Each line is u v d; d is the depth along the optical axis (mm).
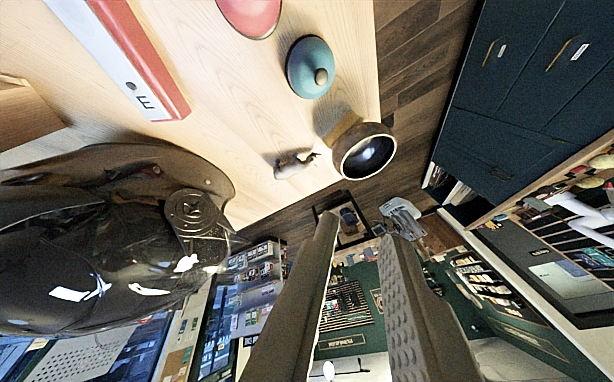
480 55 833
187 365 2672
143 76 157
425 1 748
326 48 169
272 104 241
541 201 948
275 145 302
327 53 169
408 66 967
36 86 172
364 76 237
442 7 779
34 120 177
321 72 155
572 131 669
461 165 1331
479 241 2682
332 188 1905
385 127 218
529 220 1284
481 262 2726
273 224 2360
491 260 2489
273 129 274
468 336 3847
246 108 237
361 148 300
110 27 129
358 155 312
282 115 258
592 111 599
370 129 212
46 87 175
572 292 3485
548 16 584
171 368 2497
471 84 944
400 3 735
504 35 714
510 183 1022
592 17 510
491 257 2507
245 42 180
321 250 55
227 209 440
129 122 219
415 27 820
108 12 124
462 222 1789
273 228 2477
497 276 2511
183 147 266
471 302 4056
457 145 1265
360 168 313
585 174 893
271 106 243
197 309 3192
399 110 1211
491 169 1097
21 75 164
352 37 197
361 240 1548
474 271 2918
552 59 624
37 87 173
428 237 3603
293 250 3749
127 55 140
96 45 129
